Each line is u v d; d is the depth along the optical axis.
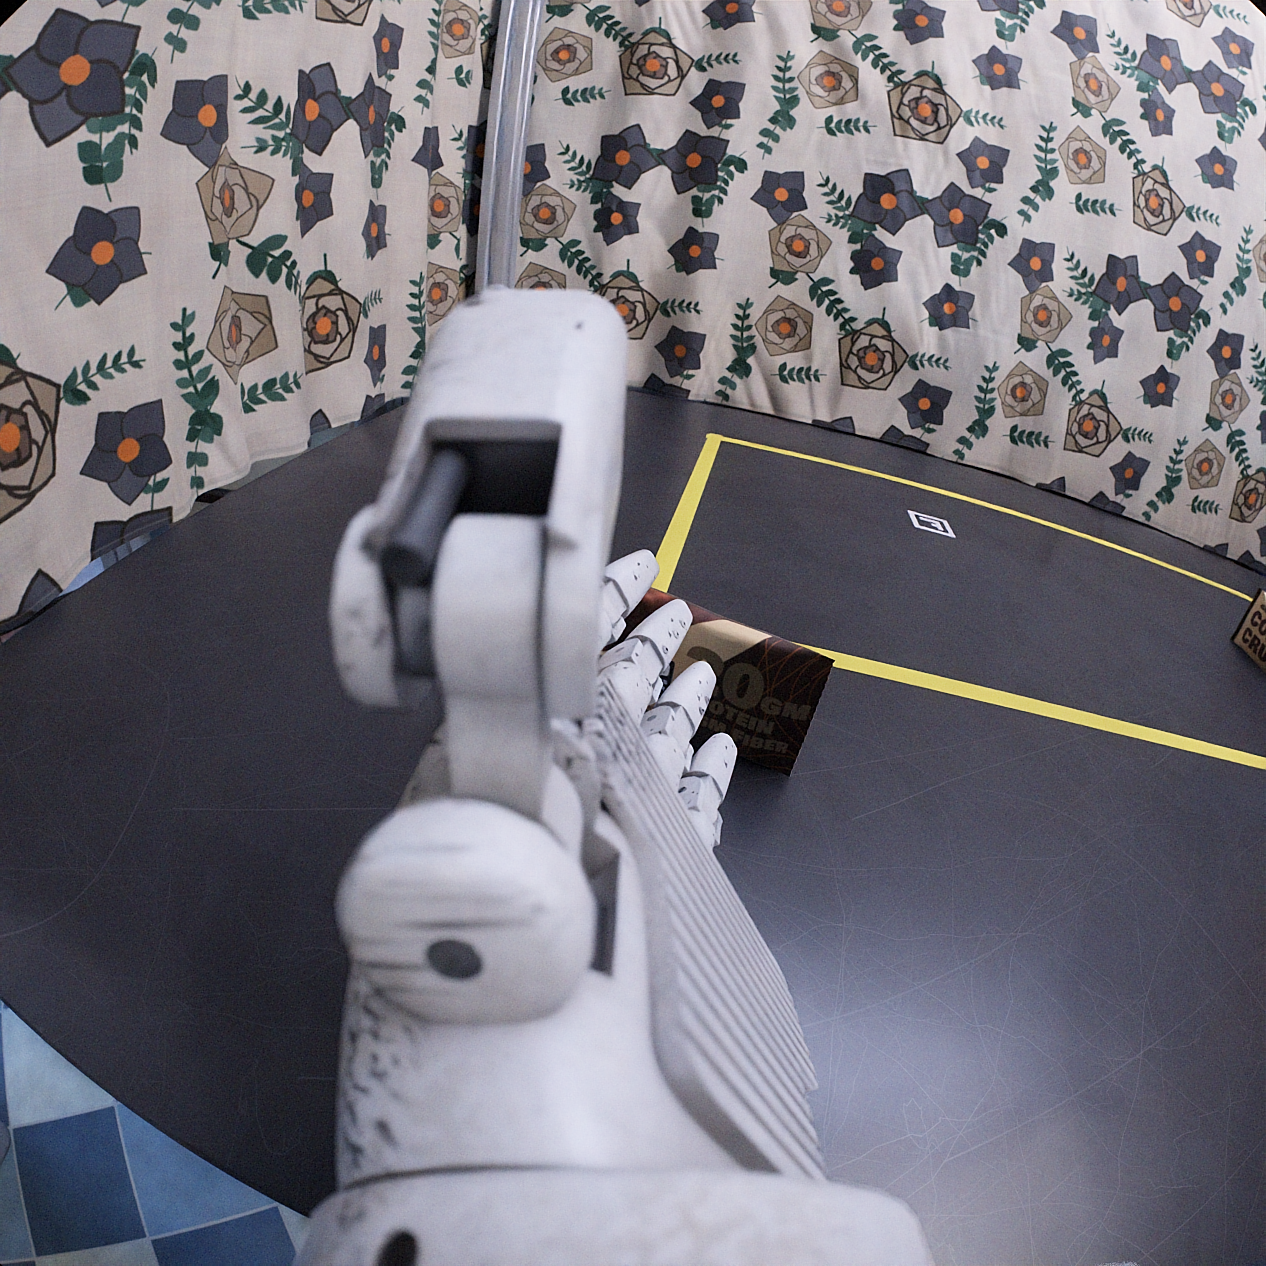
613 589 0.162
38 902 0.143
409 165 0.509
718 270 0.685
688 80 0.566
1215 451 0.633
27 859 0.154
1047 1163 0.122
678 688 0.179
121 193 0.229
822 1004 0.170
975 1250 0.103
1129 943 0.187
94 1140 0.466
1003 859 0.222
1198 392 0.603
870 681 0.313
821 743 0.270
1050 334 0.636
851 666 0.322
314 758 0.224
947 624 0.376
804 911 0.198
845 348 0.708
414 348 0.639
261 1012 0.142
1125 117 0.442
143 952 0.145
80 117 0.179
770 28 0.498
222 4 0.215
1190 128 0.417
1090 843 0.231
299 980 0.153
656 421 0.669
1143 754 0.287
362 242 0.485
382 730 0.243
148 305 0.285
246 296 0.389
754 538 0.440
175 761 0.208
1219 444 0.626
